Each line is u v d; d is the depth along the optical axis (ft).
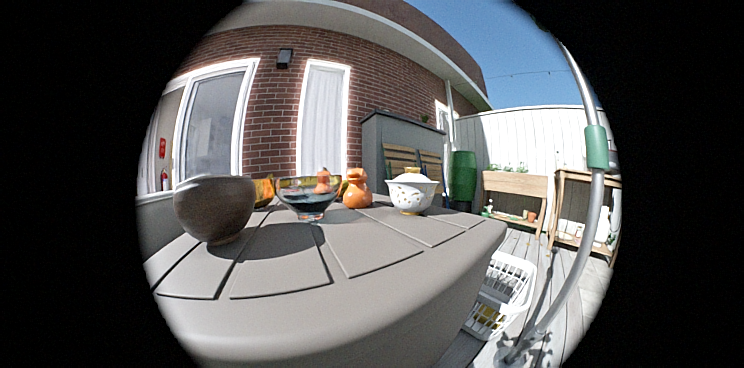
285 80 3.127
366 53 4.226
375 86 4.806
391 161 4.273
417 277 0.320
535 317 1.048
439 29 6.152
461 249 0.437
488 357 0.850
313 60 3.404
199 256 0.240
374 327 0.204
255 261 0.315
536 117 3.443
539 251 2.821
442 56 4.840
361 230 0.615
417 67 5.681
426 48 4.343
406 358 0.413
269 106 3.130
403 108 5.672
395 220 0.757
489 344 1.032
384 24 3.067
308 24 2.524
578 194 2.325
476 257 0.403
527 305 0.785
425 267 0.359
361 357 0.257
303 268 0.326
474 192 6.543
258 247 0.397
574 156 2.264
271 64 2.649
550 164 3.424
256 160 3.313
